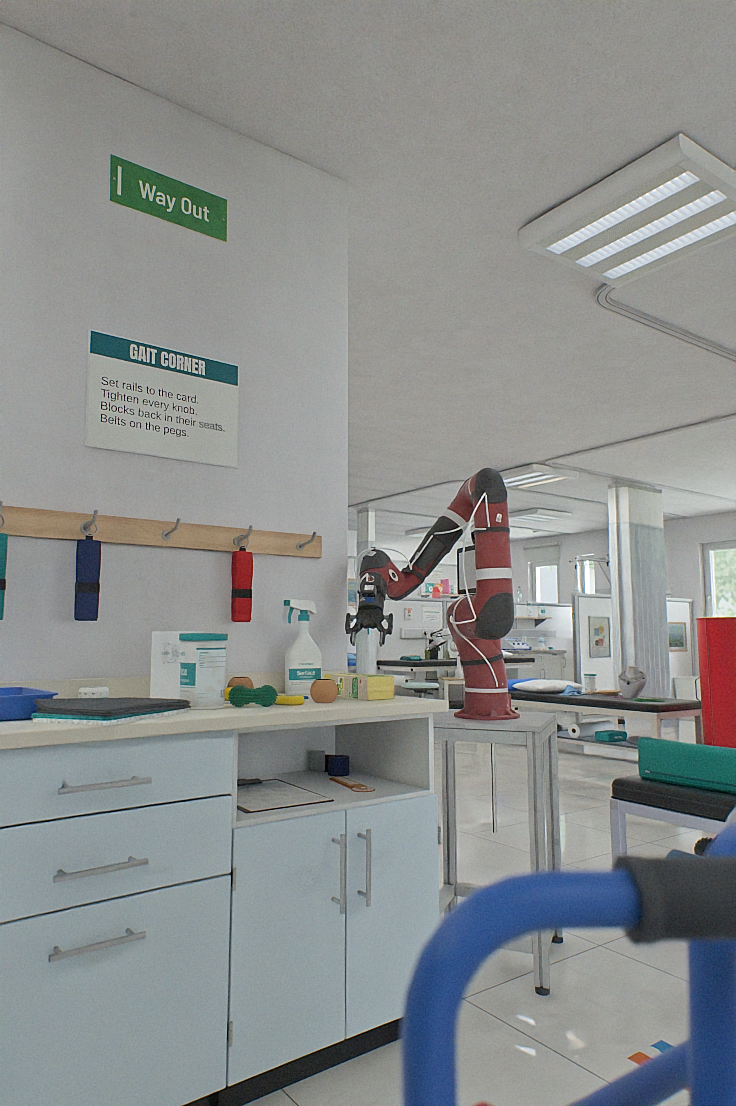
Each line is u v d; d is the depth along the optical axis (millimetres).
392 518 9536
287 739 2172
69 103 1961
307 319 2351
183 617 2026
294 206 2356
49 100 1932
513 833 3731
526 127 2240
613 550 7003
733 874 339
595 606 8226
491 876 3068
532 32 1900
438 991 323
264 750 2125
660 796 2578
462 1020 1934
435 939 333
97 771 1414
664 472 6891
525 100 2131
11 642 1769
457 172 2448
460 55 1969
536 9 1833
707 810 2444
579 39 1923
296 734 2191
